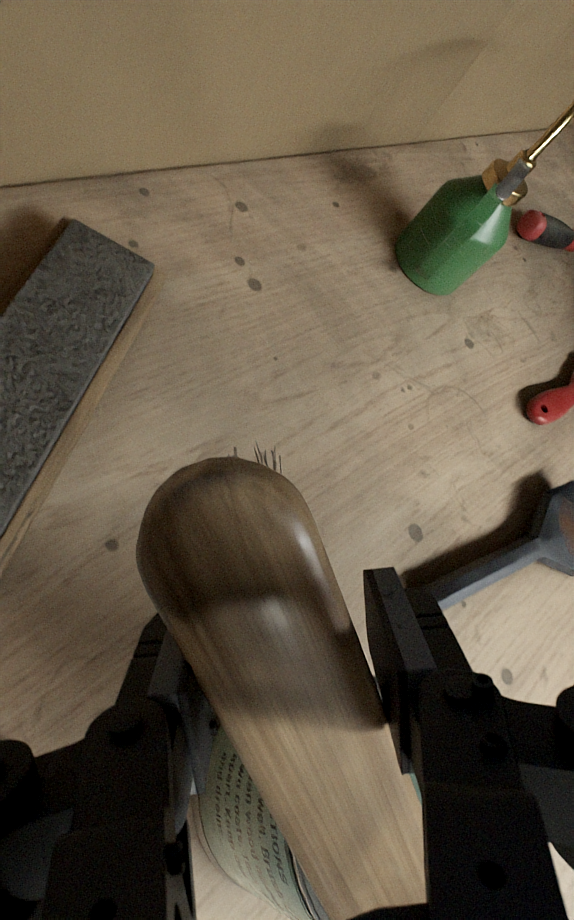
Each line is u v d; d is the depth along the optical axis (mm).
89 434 328
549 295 640
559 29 599
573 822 77
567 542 464
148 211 413
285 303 442
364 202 543
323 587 91
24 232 359
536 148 438
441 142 661
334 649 96
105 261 340
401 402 460
